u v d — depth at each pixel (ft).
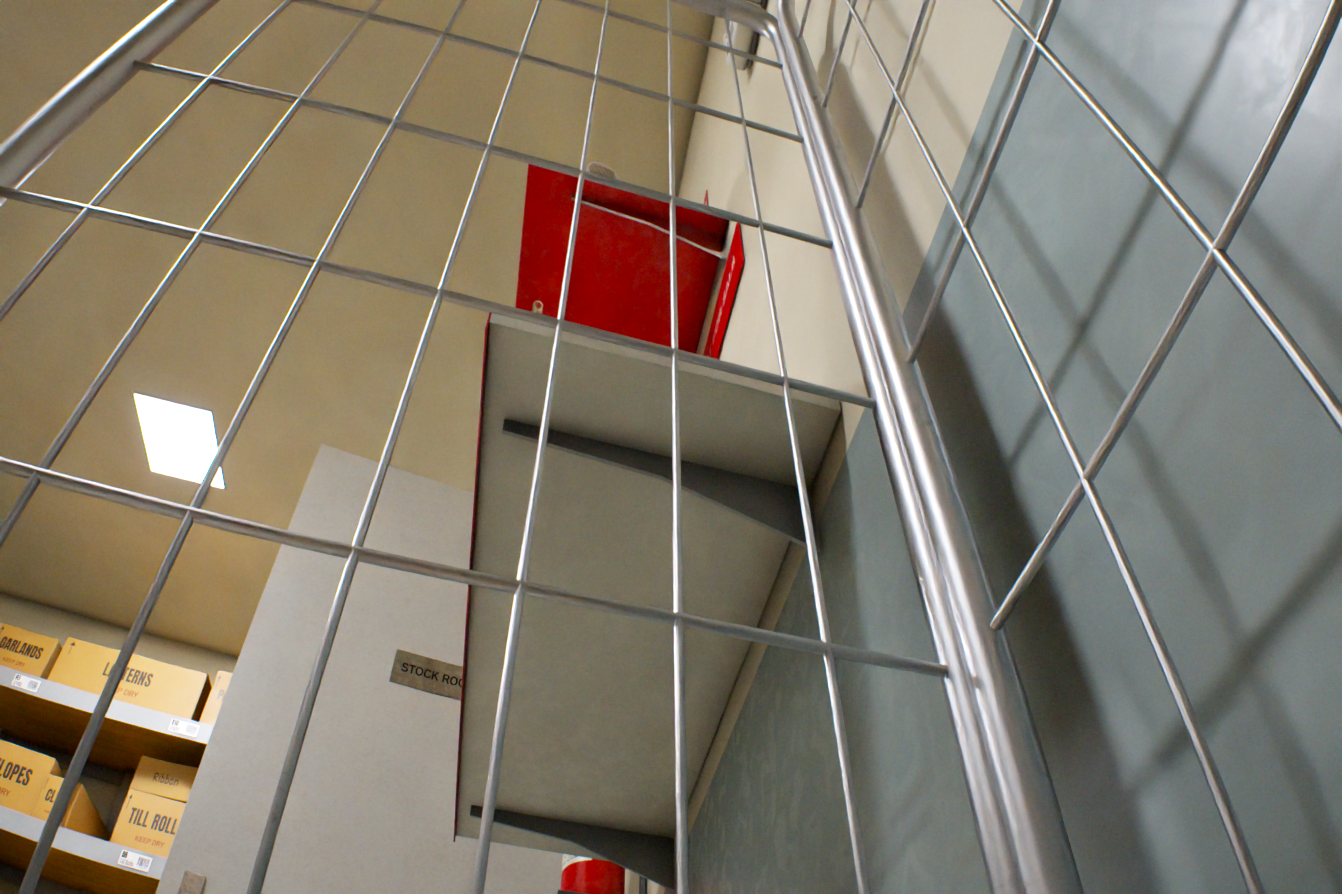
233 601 9.710
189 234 1.270
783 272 2.945
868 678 1.756
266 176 6.579
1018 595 0.987
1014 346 1.350
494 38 5.966
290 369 7.706
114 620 10.032
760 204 3.484
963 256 1.577
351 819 4.807
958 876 1.285
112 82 1.521
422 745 5.287
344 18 5.868
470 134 6.388
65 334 7.471
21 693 8.119
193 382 7.803
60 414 8.055
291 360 7.646
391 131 1.650
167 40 1.719
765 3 3.949
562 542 2.430
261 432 8.160
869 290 1.574
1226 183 0.896
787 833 2.115
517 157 1.719
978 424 1.438
